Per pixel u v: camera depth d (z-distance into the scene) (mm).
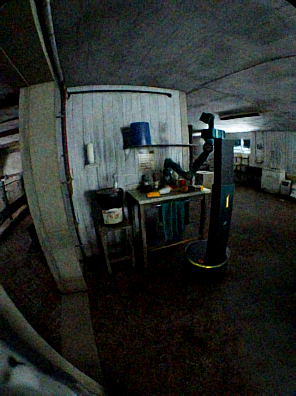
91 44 784
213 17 486
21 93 870
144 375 686
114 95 1701
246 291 1339
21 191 4543
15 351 110
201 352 828
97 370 699
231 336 903
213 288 1483
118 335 1038
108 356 835
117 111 1774
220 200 1354
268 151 4908
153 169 2136
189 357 804
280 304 1034
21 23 240
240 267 1718
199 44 831
